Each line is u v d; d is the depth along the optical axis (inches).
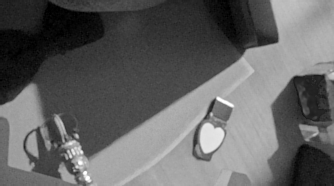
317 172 25.09
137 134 23.25
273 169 25.30
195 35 24.22
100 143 22.74
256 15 18.22
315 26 26.29
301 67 25.95
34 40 21.15
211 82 24.39
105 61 22.92
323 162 25.33
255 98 25.10
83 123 22.55
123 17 23.22
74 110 22.44
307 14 26.16
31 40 21.16
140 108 23.33
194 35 24.20
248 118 24.96
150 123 23.44
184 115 23.94
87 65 22.67
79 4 18.32
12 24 21.73
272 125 25.35
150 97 23.48
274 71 25.46
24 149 21.74
